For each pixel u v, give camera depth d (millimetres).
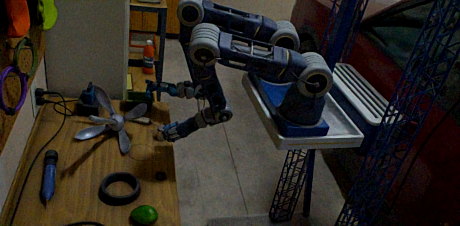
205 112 1492
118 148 1515
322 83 1272
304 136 1364
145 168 1450
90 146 1498
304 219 2370
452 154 1800
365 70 2485
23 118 1373
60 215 1221
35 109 1514
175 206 1325
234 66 1259
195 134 3181
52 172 1316
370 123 1408
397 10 2361
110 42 1658
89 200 1287
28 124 1442
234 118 3457
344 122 1480
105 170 1409
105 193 1281
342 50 1808
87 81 1739
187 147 3032
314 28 3206
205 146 3077
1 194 1164
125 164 1450
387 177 2233
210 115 1483
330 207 2754
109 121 1426
